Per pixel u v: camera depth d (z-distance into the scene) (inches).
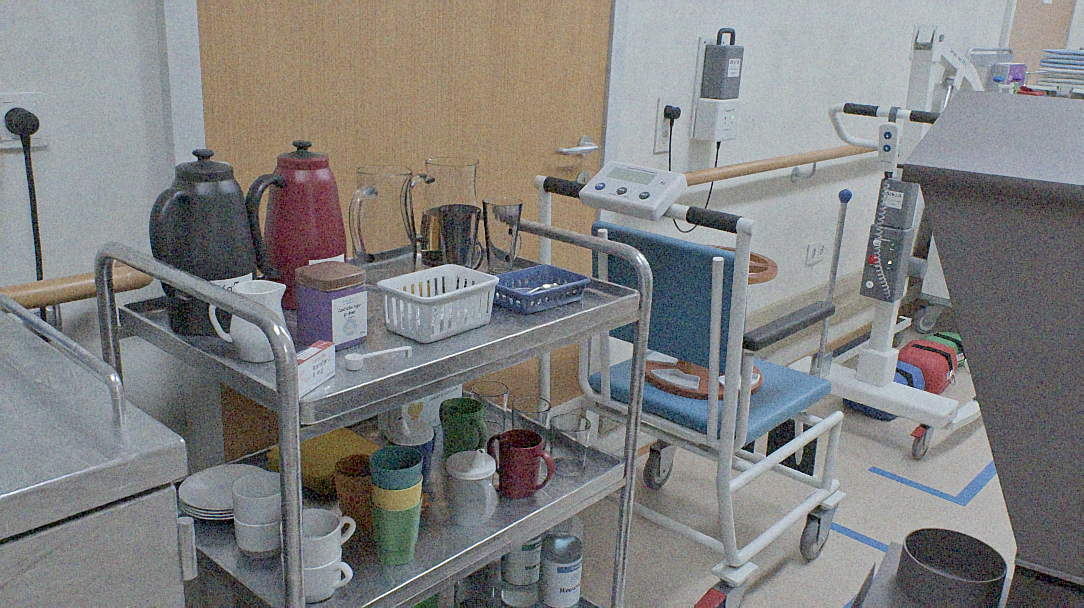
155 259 48.43
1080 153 36.74
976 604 50.92
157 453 31.91
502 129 82.44
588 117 90.94
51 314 57.70
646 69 97.39
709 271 75.13
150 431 32.96
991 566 53.99
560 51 85.59
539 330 54.58
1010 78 160.89
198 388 65.51
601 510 102.28
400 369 47.08
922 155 36.52
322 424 43.94
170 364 64.82
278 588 51.36
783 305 134.54
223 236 51.44
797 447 84.19
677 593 88.40
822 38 124.83
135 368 62.95
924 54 108.85
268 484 55.41
